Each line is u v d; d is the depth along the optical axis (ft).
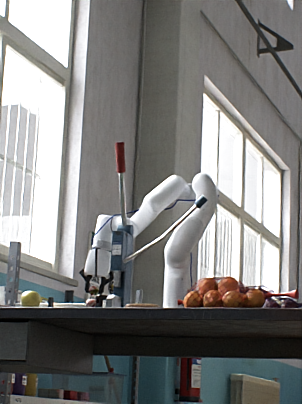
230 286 11.202
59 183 21.270
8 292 14.983
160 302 23.765
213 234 31.807
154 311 11.055
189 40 25.734
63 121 21.554
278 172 40.193
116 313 11.197
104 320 11.365
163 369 23.392
